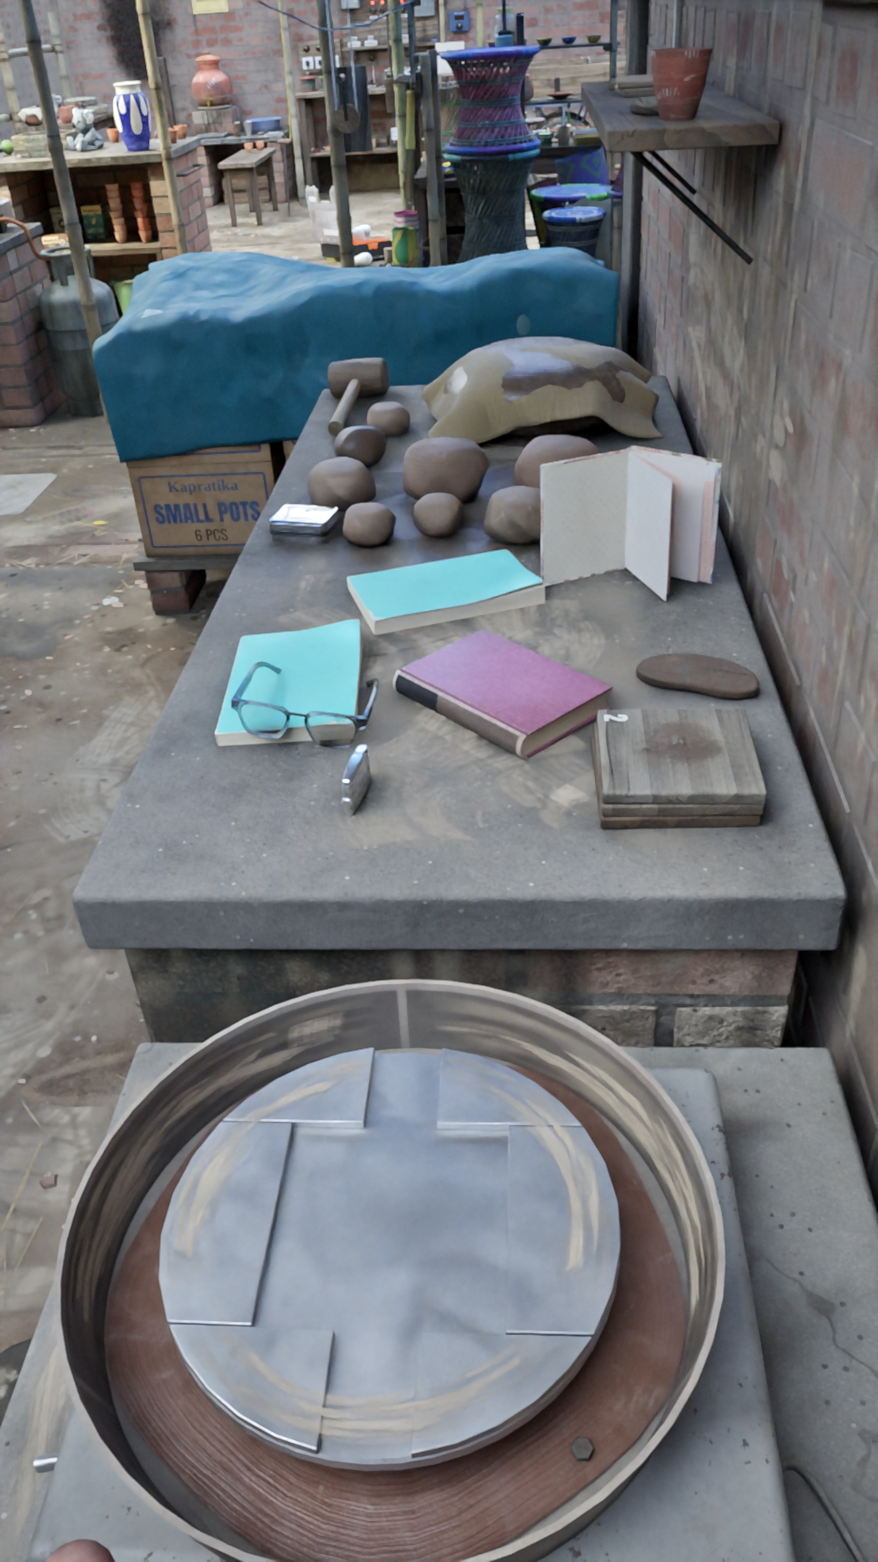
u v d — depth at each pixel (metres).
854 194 1.030
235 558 3.198
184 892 1.050
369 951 1.096
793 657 1.314
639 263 3.069
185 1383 0.722
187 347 2.885
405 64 9.714
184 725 1.292
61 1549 0.539
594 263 2.825
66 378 4.908
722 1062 1.056
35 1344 0.868
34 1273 1.605
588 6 9.398
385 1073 0.864
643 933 1.036
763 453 1.457
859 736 1.037
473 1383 0.661
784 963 1.074
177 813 1.152
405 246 4.455
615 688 1.305
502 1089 0.836
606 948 1.050
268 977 1.124
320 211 7.415
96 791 2.590
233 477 3.093
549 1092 0.896
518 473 1.755
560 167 5.147
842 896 1.000
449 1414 0.647
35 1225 1.670
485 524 1.657
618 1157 0.843
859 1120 1.049
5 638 3.244
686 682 1.281
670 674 1.294
